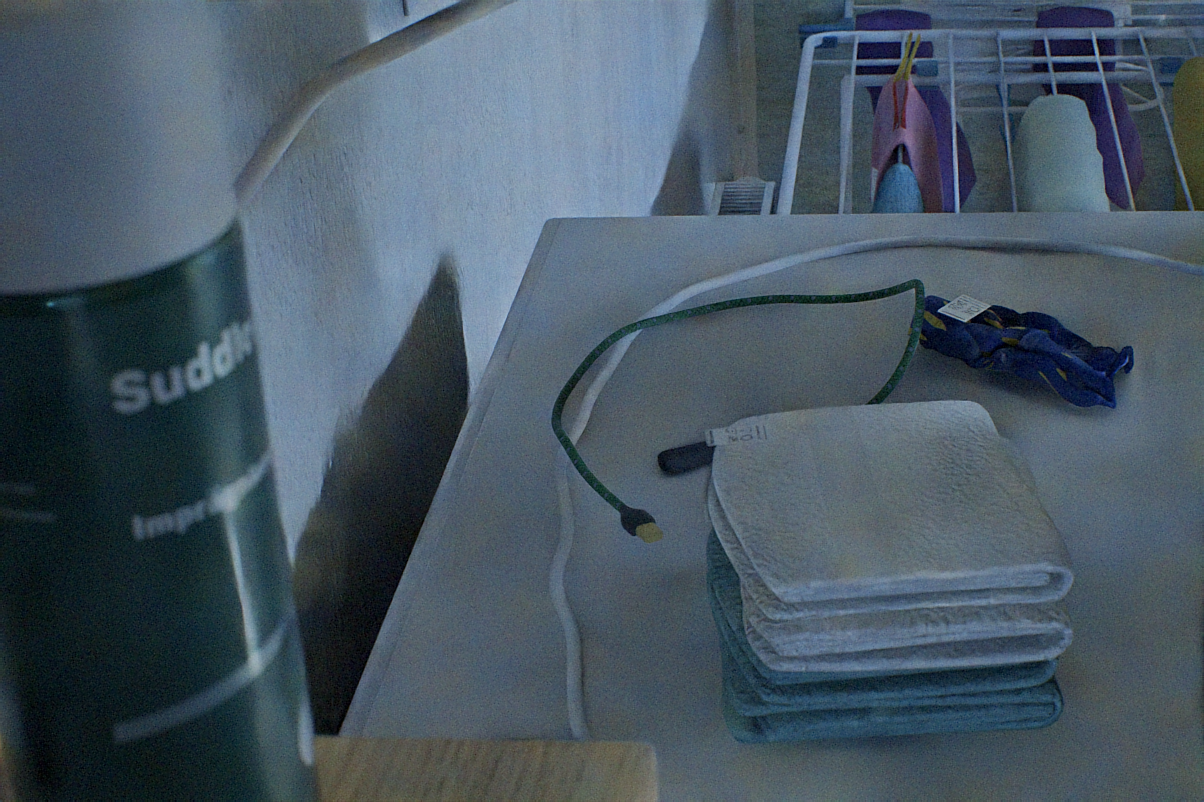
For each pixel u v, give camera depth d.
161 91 0.372
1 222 0.369
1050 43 2.700
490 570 0.950
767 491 0.851
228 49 0.894
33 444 0.385
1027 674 0.814
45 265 0.372
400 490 1.187
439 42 1.282
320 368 1.031
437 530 0.990
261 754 0.425
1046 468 0.999
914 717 0.812
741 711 0.818
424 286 1.244
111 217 0.372
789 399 1.077
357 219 1.098
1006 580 0.800
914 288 1.186
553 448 1.047
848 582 0.794
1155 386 1.065
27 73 0.359
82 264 0.373
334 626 1.054
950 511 0.827
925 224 1.265
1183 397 1.052
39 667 0.407
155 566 0.398
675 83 2.473
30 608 0.401
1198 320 1.128
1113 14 2.938
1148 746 0.805
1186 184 2.185
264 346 0.944
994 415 1.048
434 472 1.269
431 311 1.262
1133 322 1.131
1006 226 1.256
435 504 1.013
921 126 2.443
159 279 0.381
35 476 0.388
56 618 0.400
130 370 0.382
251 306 0.407
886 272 1.208
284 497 0.973
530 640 0.898
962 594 0.801
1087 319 1.138
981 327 1.077
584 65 1.821
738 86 3.133
